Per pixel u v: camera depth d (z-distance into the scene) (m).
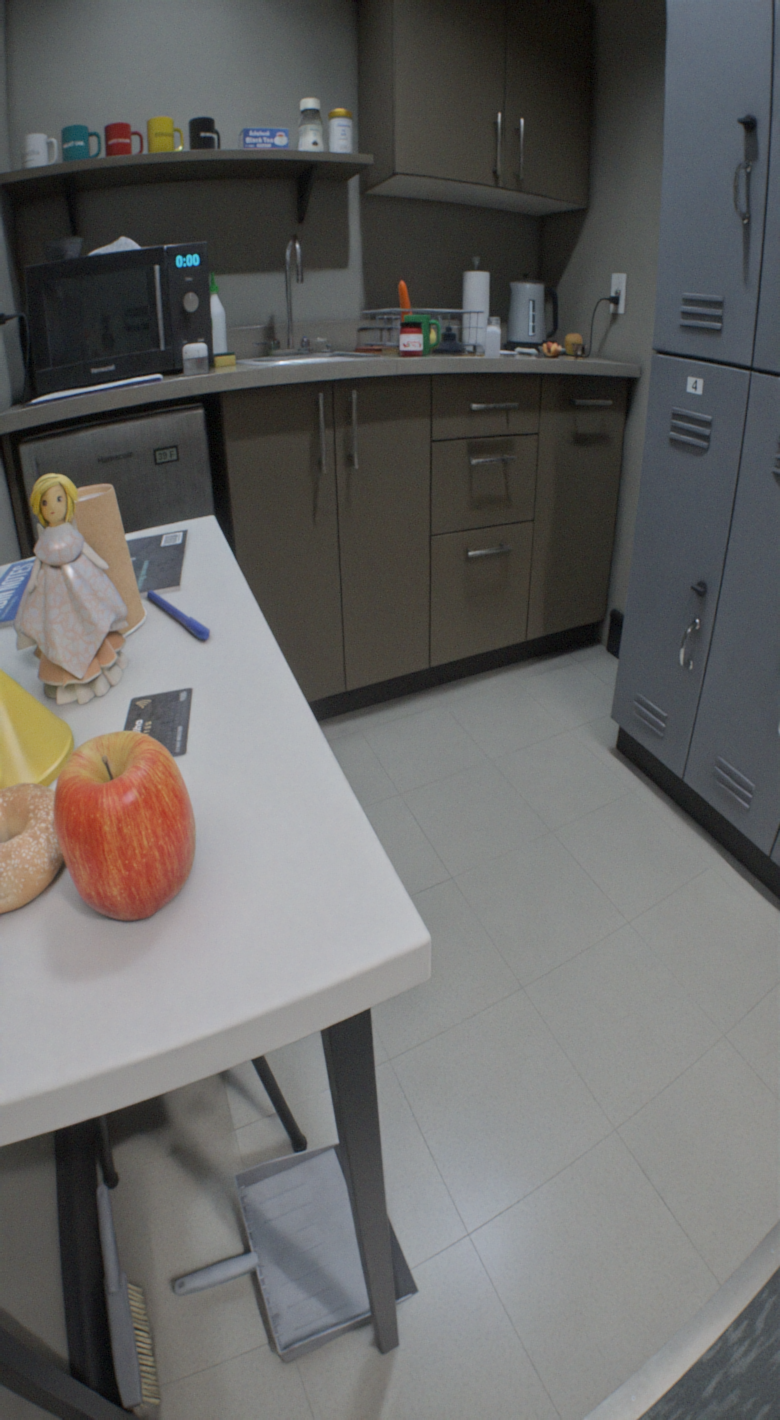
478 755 1.752
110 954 0.263
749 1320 0.632
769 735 1.194
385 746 1.786
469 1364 0.636
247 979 0.258
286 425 1.437
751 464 1.112
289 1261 0.738
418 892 1.340
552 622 2.118
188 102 1.426
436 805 1.577
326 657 1.740
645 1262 0.725
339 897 0.299
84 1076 0.213
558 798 1.596
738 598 1.213
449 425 1.648
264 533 1.516
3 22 1.060
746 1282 0.672
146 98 1.366
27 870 0.275
